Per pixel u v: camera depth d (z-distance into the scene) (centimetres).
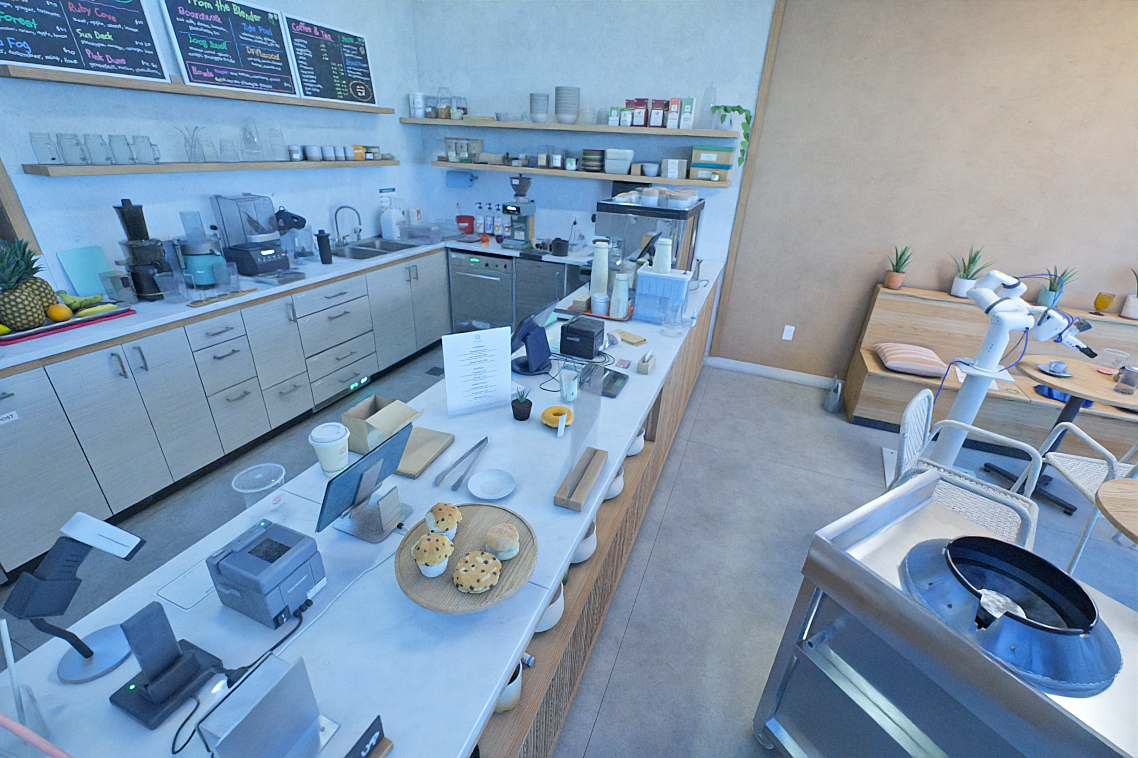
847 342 378.8
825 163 339.0
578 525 113.7
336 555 102.2
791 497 270.2
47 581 70.8
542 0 365.0
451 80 414.5
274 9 300.7
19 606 69.3
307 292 291.9
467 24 391.8
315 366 308.5
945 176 317.5
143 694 72.6
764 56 328.3
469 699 77.4
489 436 145.7
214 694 76.2
